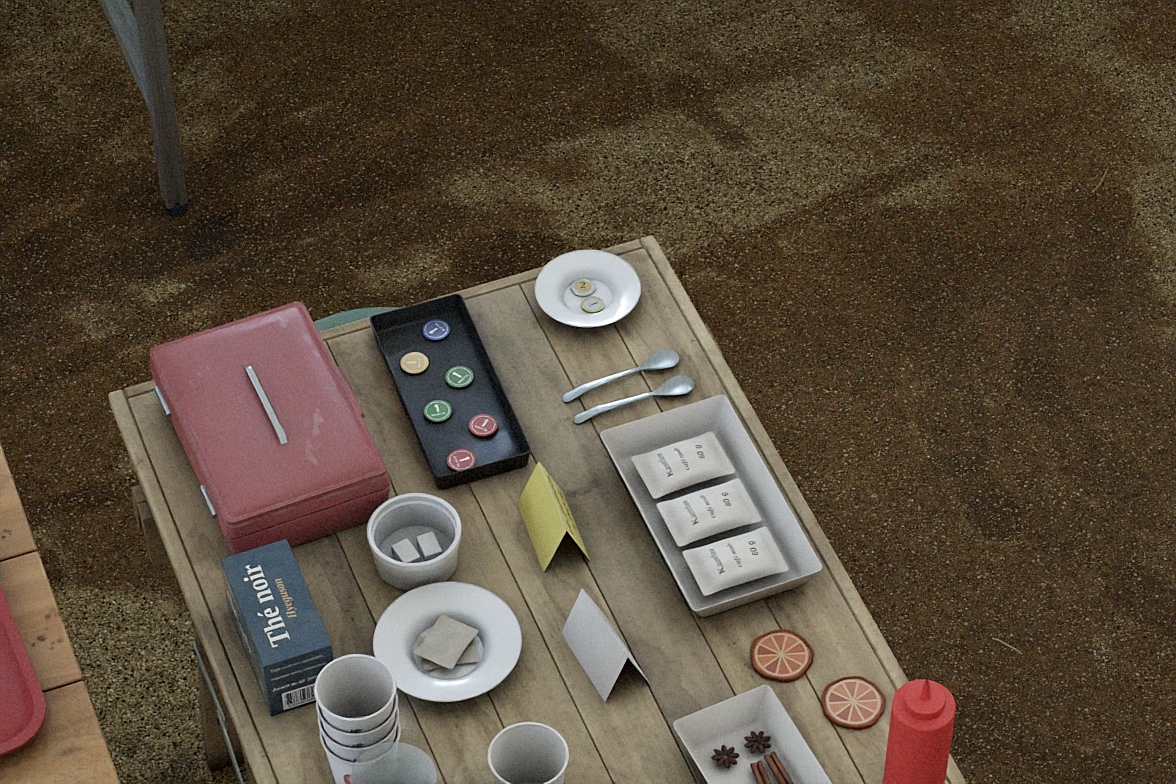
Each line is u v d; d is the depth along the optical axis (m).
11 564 2.952
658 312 3.182
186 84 4.542
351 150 4.444
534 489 2.979
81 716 2.831
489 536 2.985
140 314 4.230
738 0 4.656
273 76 4.552
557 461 3.048
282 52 4.587
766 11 4.639
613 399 3.102
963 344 4.179
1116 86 4.523
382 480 2.953
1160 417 4.087
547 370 3.129
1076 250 4.297
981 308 4.224
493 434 3.068
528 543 2.978
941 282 4.257
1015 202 4.361
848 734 2.824
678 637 2.901
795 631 2.904
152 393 3.113
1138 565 3.919
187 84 4.542
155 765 3.727
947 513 3.981
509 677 2.871
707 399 3.054
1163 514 3.975
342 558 2.968
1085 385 4.127
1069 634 3.847
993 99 4.505
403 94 4.522
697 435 3.066
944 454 4.048
